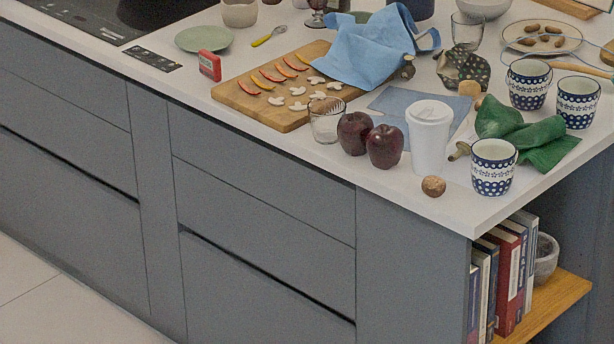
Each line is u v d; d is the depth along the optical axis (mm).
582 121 2703
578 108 2684
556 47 3052
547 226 2987
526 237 2714
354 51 2863
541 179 2564
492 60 3015
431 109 2520
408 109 2541
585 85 2739
